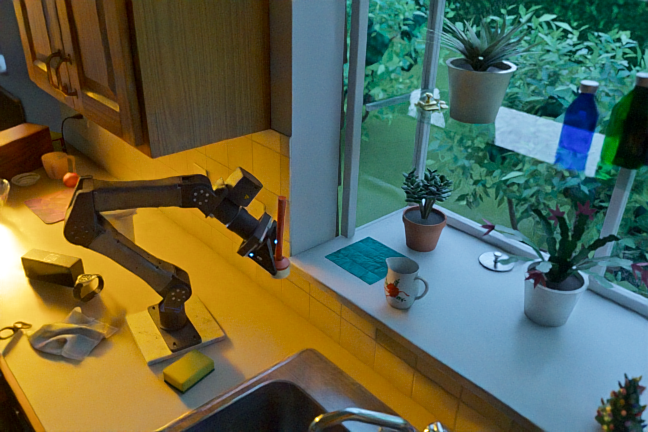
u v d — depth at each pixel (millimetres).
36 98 2653
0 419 1819
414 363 1171
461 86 1187
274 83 1255
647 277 1096
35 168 2183
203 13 1089
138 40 1024
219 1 1102
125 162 2036
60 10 1201
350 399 1206
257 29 1183
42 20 1310
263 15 1180
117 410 1165
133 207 1193
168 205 1210
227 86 1186
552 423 963
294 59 1188
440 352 1112
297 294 1432
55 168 2103
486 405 1053
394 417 968
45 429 1118
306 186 1354
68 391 1207
